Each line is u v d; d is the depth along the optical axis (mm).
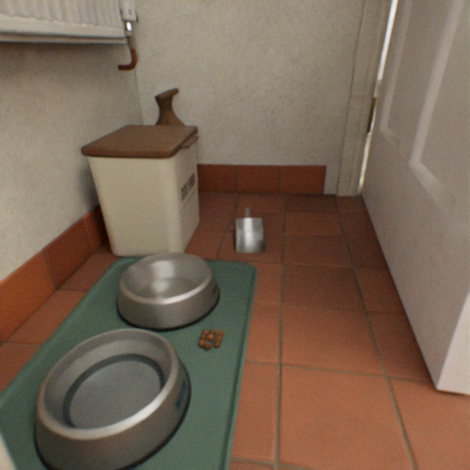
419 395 528
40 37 637
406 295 668
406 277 674
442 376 512
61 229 790
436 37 635
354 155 1137
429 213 583
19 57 662
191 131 887
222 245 933
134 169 765
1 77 624
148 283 759
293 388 539
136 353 570
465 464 450
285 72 1068
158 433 456
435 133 633
